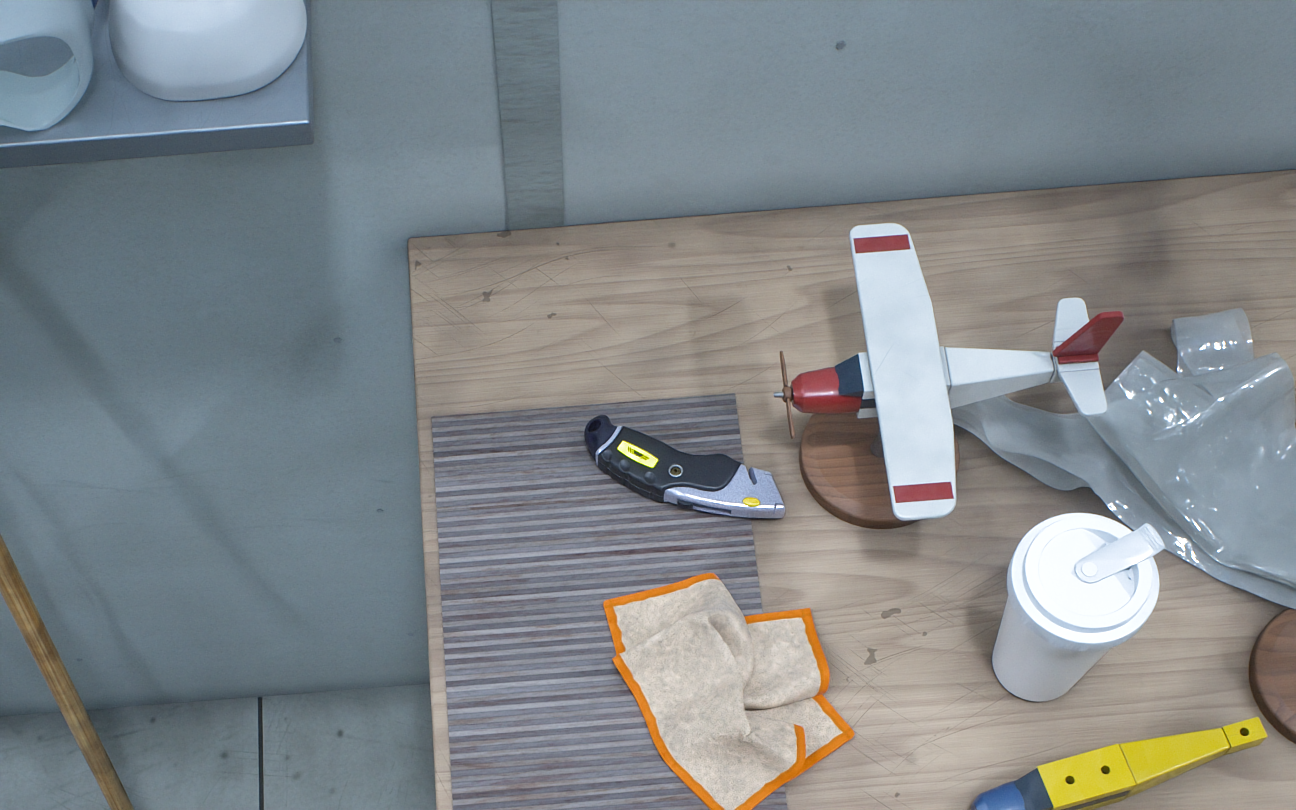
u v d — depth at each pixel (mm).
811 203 1355
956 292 1326
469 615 1241
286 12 997
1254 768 1184
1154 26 1202
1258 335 1304
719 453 1257
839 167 1318
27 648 2007
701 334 1319
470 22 1154
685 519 1263
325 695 2185
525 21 1155
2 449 1605
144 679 2113
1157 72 1246
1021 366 1166
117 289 1395
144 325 1442
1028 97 1260
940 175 1335
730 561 1250
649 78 1215
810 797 1186
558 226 1358
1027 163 1329
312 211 1322
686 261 1343
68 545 1785
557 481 1277
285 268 1385
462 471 1282
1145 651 1217
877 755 1196
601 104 1236
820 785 1189
